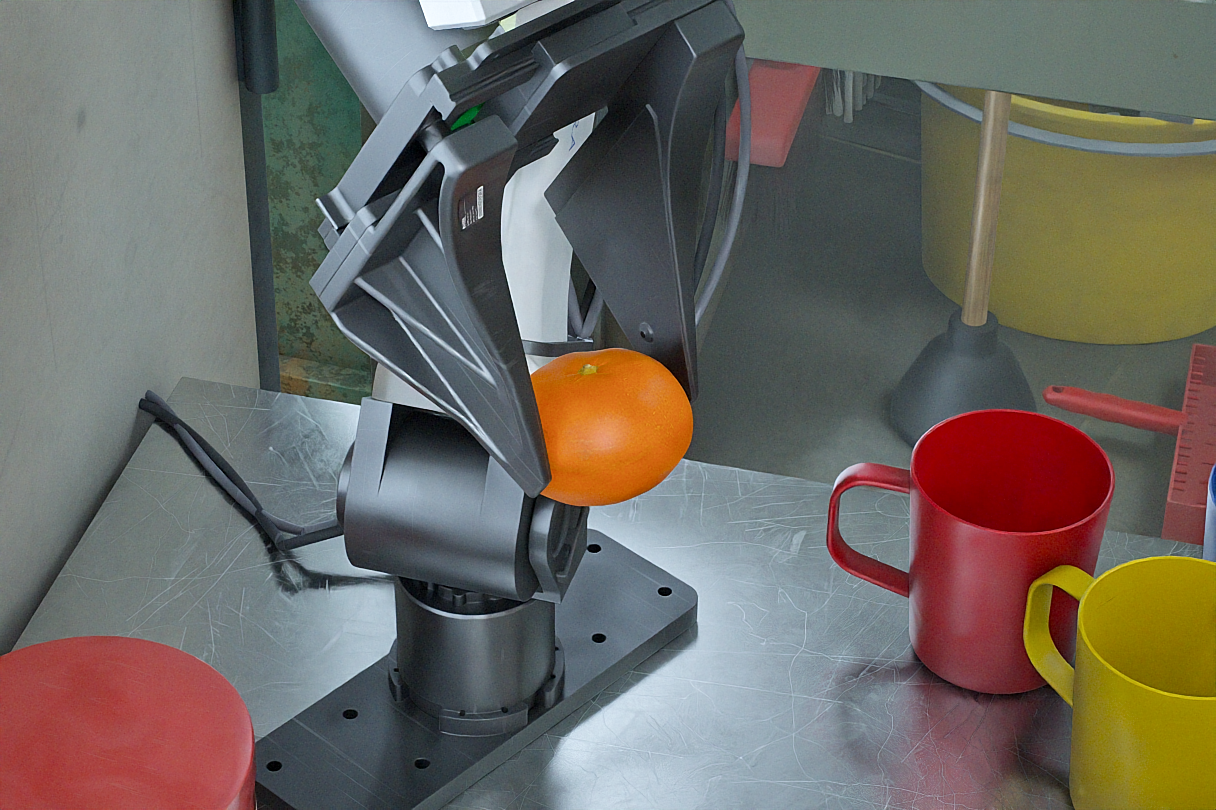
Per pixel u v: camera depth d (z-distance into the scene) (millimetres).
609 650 1198
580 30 788
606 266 869
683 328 851
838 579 1252
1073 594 1128
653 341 864
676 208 836
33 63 1162
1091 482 1188
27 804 1036
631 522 1280
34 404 1218
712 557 1262
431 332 821
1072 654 1203
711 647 1216
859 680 1202
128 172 1281
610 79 816
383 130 802
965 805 1146
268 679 1197
